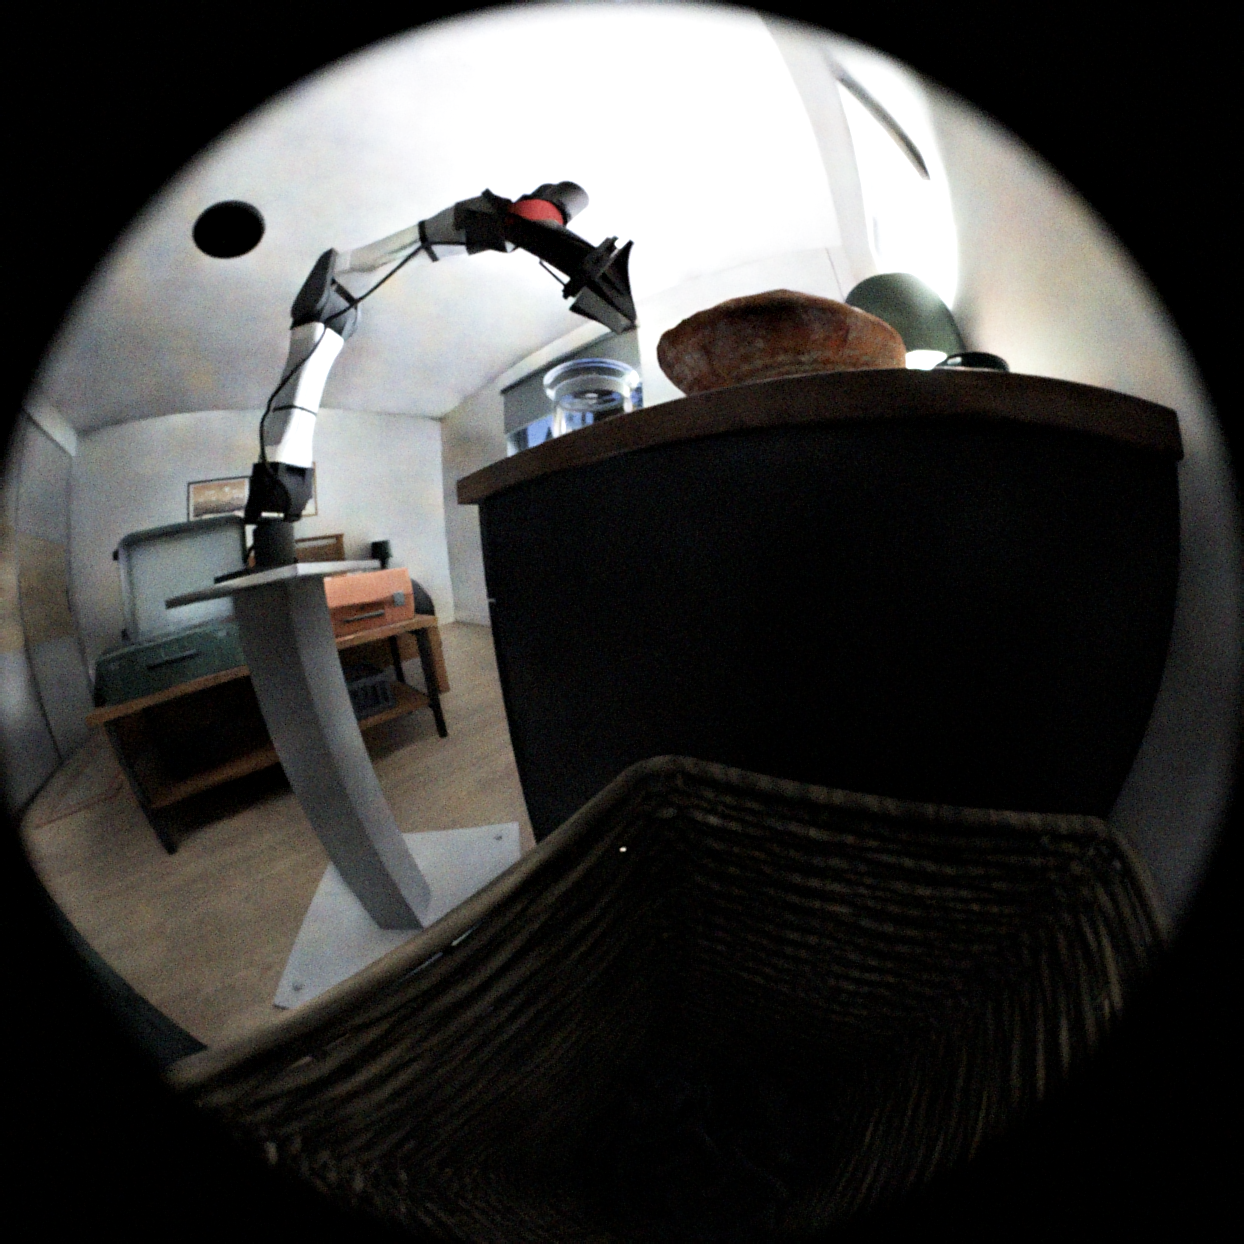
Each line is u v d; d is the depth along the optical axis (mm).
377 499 2951
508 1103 96
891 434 145
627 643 292
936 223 166
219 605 794
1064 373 101
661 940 246
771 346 194
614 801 196
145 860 292
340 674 429
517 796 904
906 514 153
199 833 495
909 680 170
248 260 468
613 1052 191
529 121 373
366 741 1183
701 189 775
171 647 456
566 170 663
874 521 165
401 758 1079
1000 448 106
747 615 227
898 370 123
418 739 1219
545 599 339
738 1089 149
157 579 570
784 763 232
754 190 729
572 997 158
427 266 1111
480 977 109
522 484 322
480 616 3519
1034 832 91
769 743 236
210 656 555
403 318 1501
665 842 234
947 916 119
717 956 229
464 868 626
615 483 263
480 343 2054
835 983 163
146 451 965
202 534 712
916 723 170
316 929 386
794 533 196
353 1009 62
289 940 344
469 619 3672
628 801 211
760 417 179
